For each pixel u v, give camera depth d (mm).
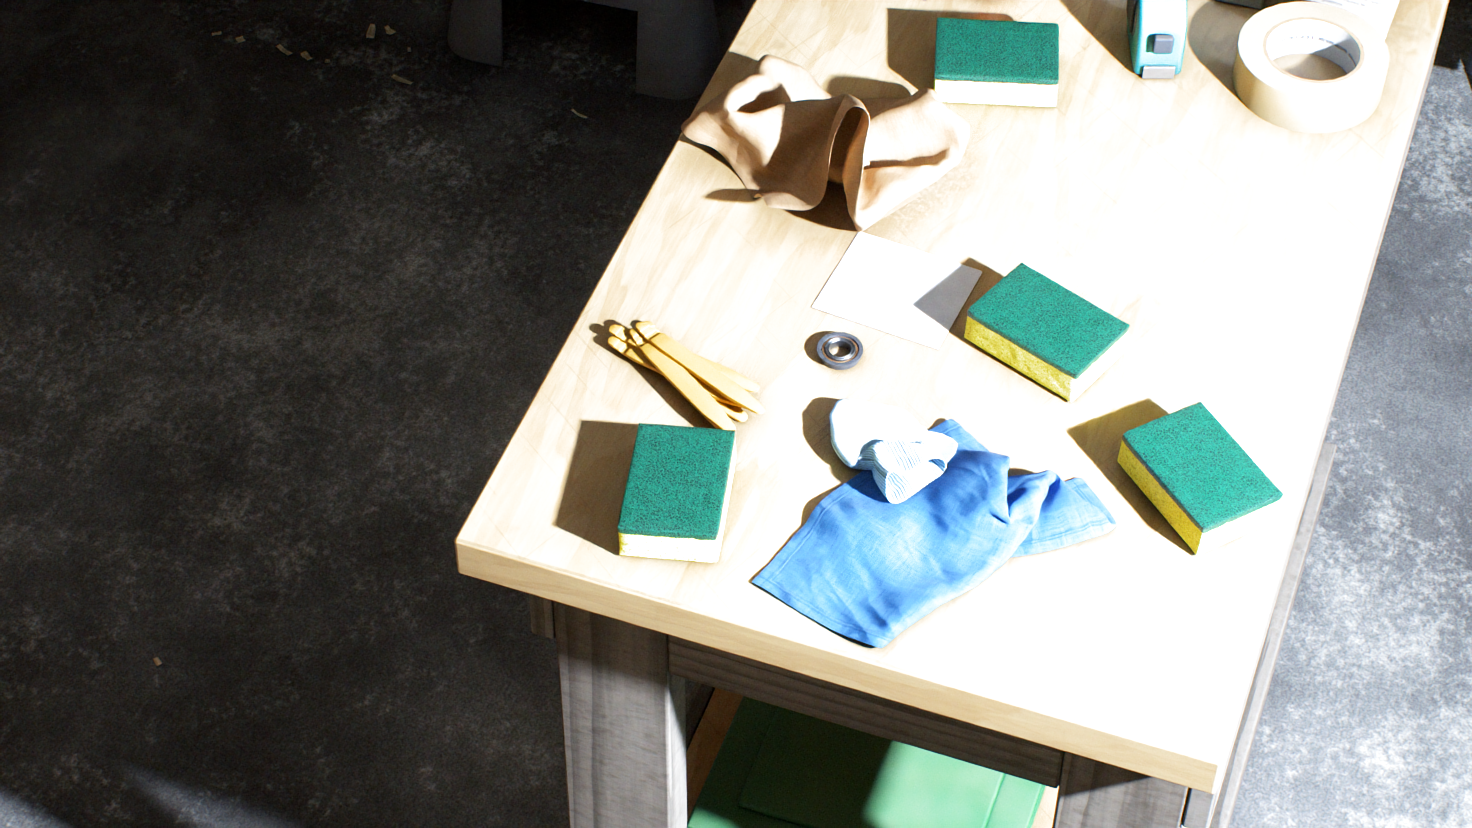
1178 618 1906
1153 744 1837
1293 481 1989
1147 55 2265
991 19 2329
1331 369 2063
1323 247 2149
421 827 2807
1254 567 1936
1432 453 3151
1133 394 2045
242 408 3187
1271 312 2102
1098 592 1921
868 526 1941
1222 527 1929
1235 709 1855
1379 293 3321
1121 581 1927
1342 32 2270
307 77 3570
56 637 2965
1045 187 2192
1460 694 2925
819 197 2132
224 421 3173
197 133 3498
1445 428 3176
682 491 1937
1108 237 2155
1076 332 2042
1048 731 1866
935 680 1871
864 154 2102
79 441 3152
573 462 1997
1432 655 2959
